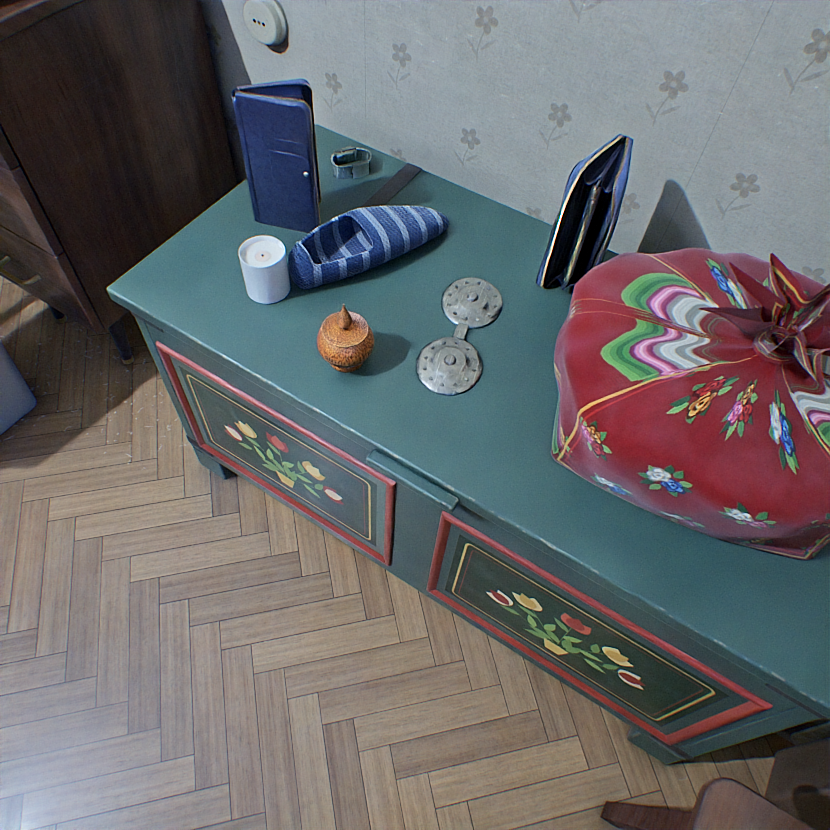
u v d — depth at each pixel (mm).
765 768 1049
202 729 1048
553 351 867
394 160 1082
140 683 1083
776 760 978
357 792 1008
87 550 1206
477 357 849
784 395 661
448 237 983
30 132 971
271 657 1114
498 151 1025
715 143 838
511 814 1000
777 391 663
